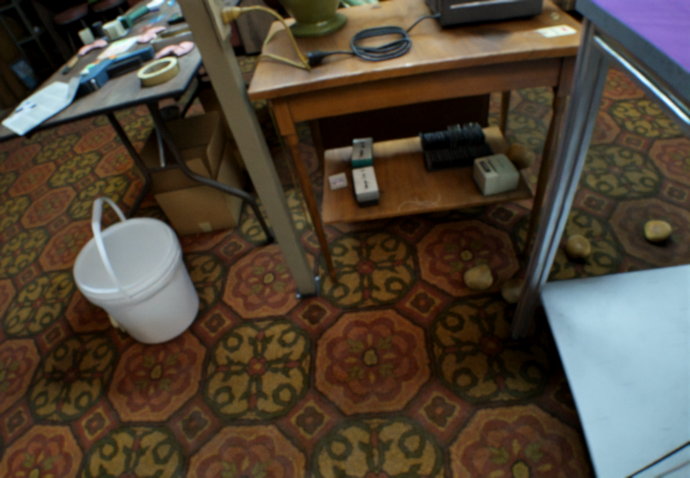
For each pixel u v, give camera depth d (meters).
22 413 1.217
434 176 1.193
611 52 0.441
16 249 1.864
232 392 1.151
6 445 1.143
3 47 3.461
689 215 1.241
